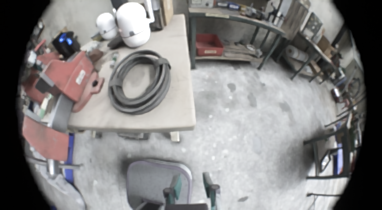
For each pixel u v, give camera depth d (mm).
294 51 1052
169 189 105
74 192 346
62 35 131
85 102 151
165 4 230
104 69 202
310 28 537
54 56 176
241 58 1095
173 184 119
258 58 1128
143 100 130
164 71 153
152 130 151
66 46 213
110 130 151
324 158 399
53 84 62
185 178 496
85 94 149
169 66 182
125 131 156
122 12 130
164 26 297
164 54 211
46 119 122
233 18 608
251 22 614
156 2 182
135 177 480
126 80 179
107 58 225
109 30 256
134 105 140
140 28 186
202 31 1236
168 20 301
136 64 194
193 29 745
